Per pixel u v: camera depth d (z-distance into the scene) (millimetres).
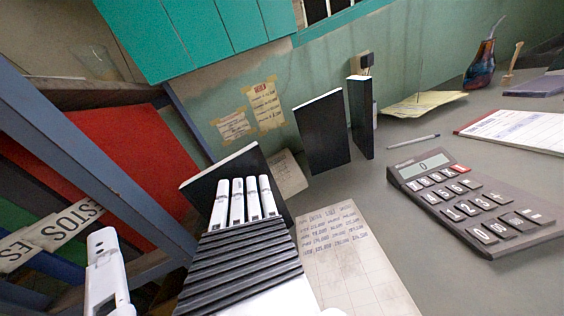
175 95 457
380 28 502
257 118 546
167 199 375
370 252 218
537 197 191
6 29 344
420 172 285
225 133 545
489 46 432
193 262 87
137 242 318
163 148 420
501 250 166
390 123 520
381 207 279
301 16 714
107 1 261
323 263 230
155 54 309
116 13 270
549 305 137
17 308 282
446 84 599
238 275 79
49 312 308
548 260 158
